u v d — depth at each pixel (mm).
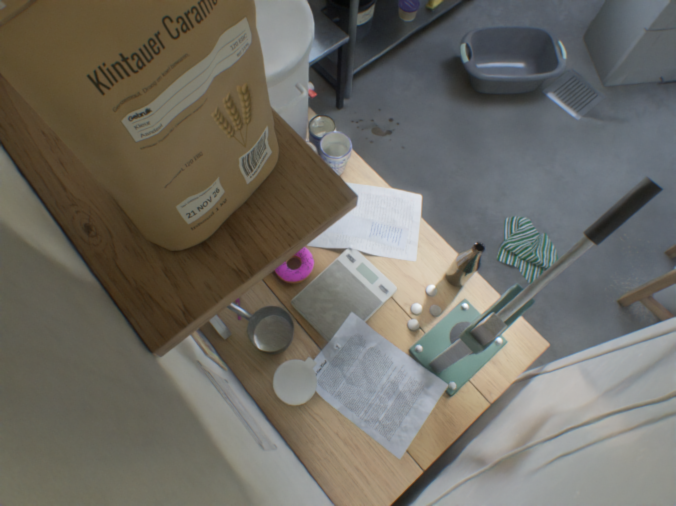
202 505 233
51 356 194
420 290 1287
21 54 219
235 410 654
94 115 251
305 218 431
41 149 453
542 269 2228
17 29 218
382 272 1303
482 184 2393
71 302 282
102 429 188
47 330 211
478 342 861
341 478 1117
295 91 1150
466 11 2817
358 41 2485
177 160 311
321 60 2664
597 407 722
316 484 1084
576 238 2294
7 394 142
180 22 258
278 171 448
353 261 1292
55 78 231
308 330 1242
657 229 2319
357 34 2441
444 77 2635
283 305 1282
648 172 2435
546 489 620
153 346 387
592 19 2811
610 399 709
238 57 300
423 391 1190
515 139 2494
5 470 115
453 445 1289
